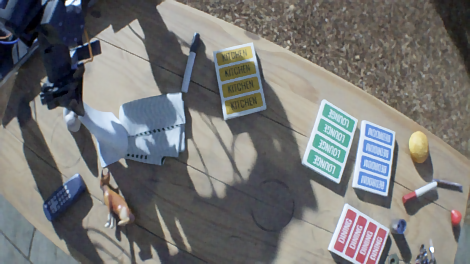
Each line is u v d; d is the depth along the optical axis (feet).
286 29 5.339
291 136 2.455
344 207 2.350
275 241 2.314
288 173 2.406
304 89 2.524
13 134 2.408
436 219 2.344
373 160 2.380
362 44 5.336
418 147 2.344
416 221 2.343
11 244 4.519
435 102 5.167
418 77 5.244
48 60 1.493
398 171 2.420
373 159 2.382
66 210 2.309
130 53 2.575
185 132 2.445
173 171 2.392
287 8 5.407
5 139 2.394
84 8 2.068
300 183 2.394
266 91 2.514
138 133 2.377
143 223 2.316
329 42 5.319
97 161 2.389
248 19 5.355
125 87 2.499
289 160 2.423
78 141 2.413
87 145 2.409
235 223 2.334
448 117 5.144
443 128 5.101
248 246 2.305
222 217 2.340
